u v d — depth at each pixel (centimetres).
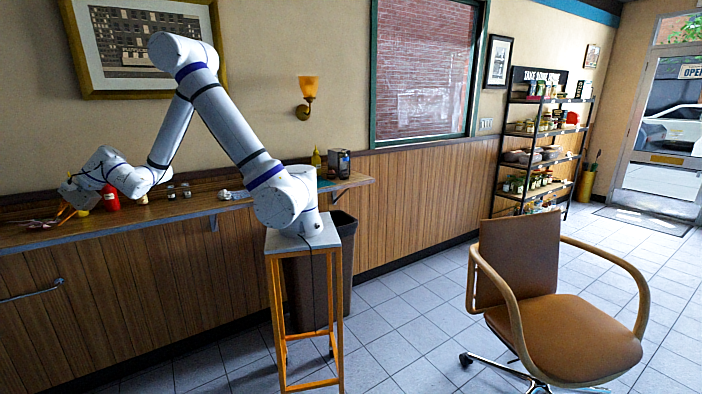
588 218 385.7
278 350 132.6
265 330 205.5
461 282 256.4
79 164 135.1
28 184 127.5
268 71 169.1
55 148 129.2
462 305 228.2
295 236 126.0
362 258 249.2
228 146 101.7
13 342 138.8
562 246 315.0
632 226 360.5
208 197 156.1
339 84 195.1
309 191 119.1
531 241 153.9
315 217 129.7
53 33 119.4
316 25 176.6
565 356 119.1
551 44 316.8
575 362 117.3
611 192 429.1
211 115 98.9
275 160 106.3
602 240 326.7
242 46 158.4
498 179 330.6
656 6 356.5
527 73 302.9
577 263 282.7
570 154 347.8
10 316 135.7
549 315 138.3
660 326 203.5
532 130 292.0
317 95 188.9
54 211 132.6
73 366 155.2
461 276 264.9
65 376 154.4
